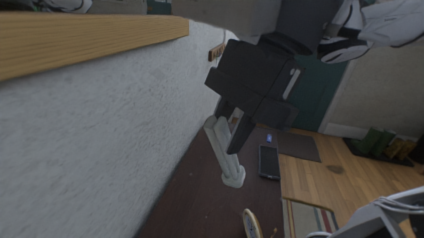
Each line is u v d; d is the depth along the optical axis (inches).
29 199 7.43
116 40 9.24
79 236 10.31
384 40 4.96
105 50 8.69
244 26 3.50
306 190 55.68
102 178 11.28
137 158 14.80
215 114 8.46
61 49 6.74
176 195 19.45
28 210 7.46
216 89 7.78
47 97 7.41
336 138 81.36
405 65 63.18
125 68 11.59
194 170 22.73
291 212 48.87
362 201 53.15
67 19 6.76
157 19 12.46
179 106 21.80
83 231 10.53
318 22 5.50
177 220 17.07
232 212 18.05
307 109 81.89
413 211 13.89
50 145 7.86
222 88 7.53
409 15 12.36
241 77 6.97
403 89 66.86
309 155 69.86
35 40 5.92
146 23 11.37
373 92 70.21
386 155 70.89
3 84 6.04
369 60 65.49
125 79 11.78
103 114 10.48
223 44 37.59
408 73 64.05
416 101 67.54
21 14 5.51
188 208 18.20
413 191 15.14
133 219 15.83
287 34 5.49
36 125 7.20
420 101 67.16
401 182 60.34
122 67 11.31
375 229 16.77
